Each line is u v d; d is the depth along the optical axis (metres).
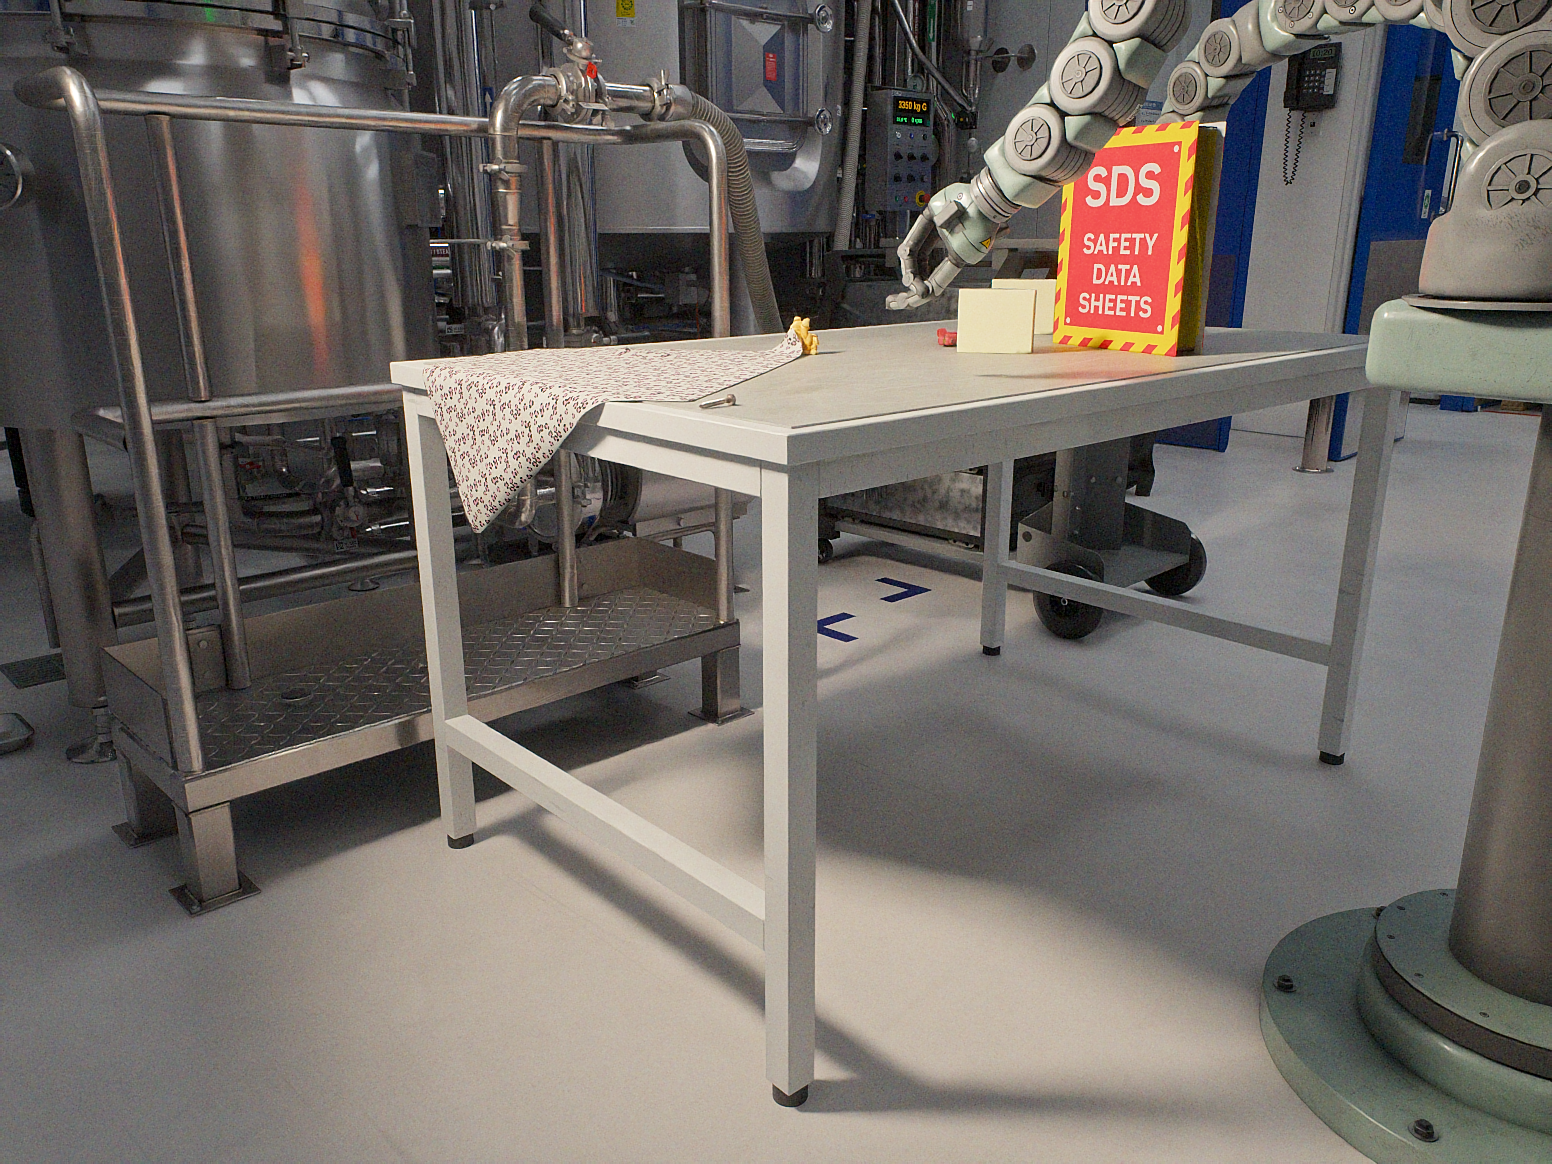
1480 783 1.315
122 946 1.640
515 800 2.044
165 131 1.755
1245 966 1.585
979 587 3.246
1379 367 1.086
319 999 1.523
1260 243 4.885
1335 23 1.595
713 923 1.680
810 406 1.253
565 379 1.462
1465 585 3.252
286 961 1.602
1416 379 1.066
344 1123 1.314
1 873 1.828
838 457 1.160
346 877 1.806
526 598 2.382
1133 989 1.536
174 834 1.933
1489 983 1.317
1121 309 1.784
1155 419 1.523
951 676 2.602
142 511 1.578
